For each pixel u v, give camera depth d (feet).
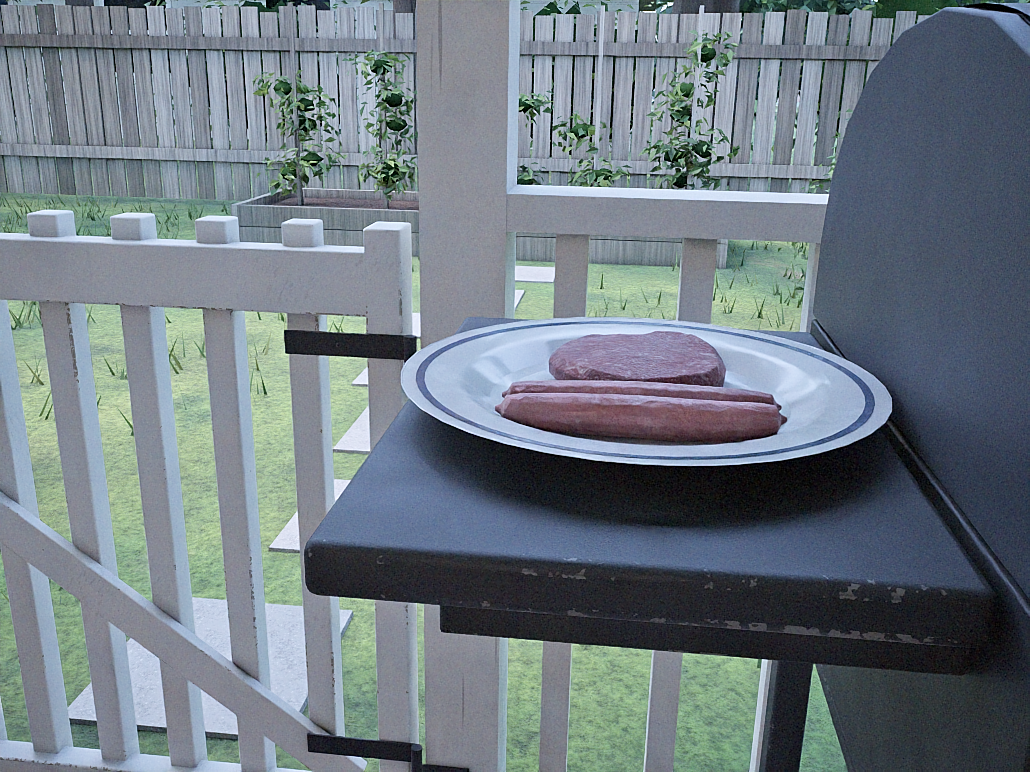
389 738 3.882
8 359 3.710
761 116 23.298
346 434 9.469
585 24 23.149
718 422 1.525
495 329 2.038
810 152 23.412
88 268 3.419
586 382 1.637
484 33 3.011
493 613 1.346
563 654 3.768
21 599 3.968
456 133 3.115
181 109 24.983
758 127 23.383
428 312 3.312
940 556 1.235
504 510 1.343
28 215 3.448
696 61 18.497
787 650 1.308
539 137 24.090
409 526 1.290
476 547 1.236
